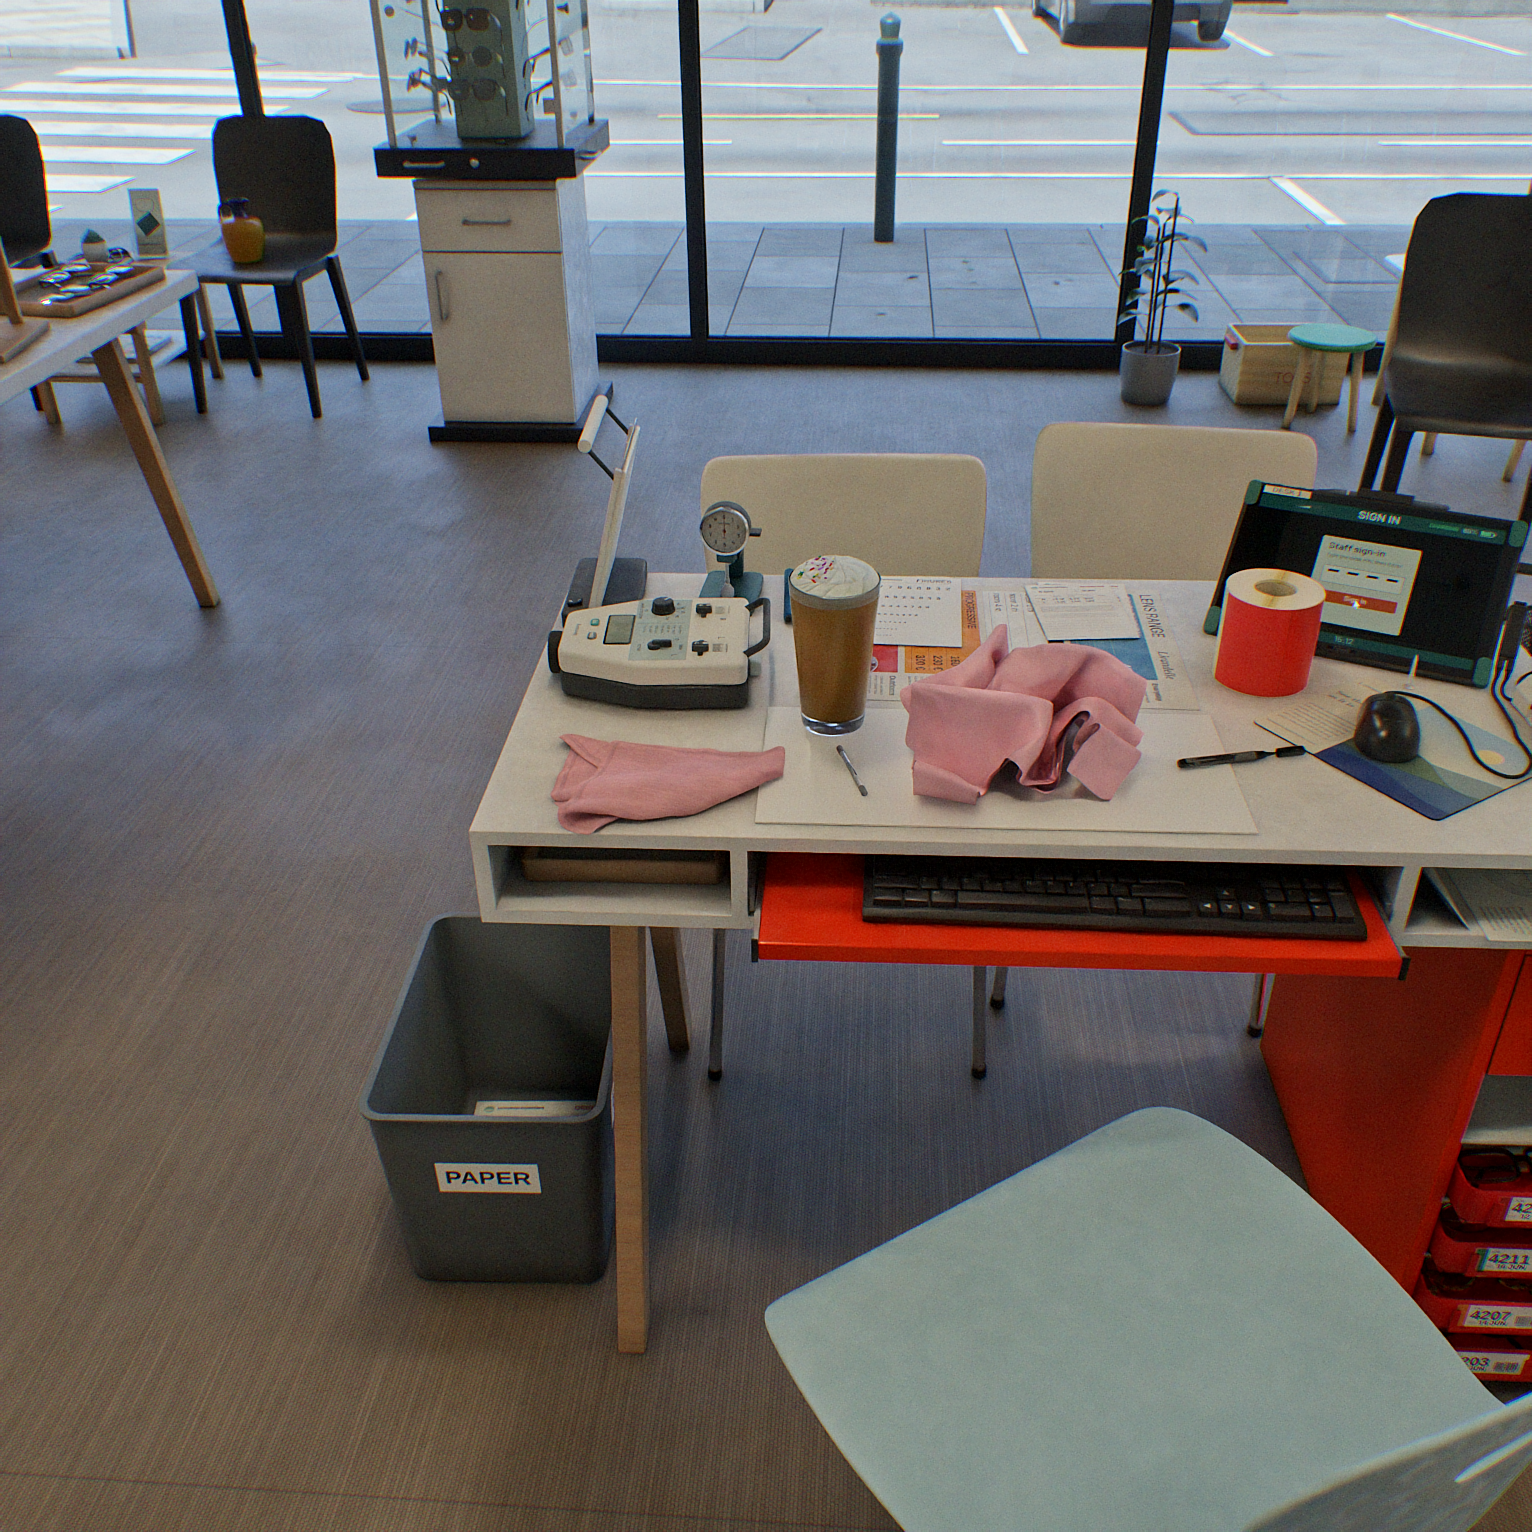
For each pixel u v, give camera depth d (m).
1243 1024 2.198
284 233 4.842
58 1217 1.901
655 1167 1.965
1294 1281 1.168
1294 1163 1.960
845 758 1.416
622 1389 1.677
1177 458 2.198
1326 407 4.727
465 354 4.409
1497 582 1.572
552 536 3.858
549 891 1.399
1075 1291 1.168
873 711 1.507
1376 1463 0.646
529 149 4.020
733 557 1.688
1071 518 2.238
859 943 1.285
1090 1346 1.128
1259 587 1.533
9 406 4.866
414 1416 1.650
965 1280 1.174
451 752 2.906
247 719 3.029
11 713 3.060
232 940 2.396
